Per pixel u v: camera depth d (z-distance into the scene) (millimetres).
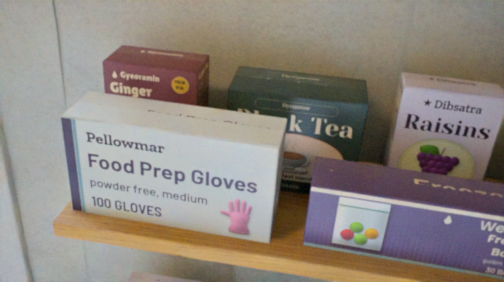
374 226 510
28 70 717
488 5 581
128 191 538
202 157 502
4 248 873
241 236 539
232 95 572
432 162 575
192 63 586
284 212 586
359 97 569
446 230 497
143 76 578
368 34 618
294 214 584
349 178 516
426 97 541
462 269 514
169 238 535
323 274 519
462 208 484
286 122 531
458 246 503
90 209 559
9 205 825
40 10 672
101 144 516
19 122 761
